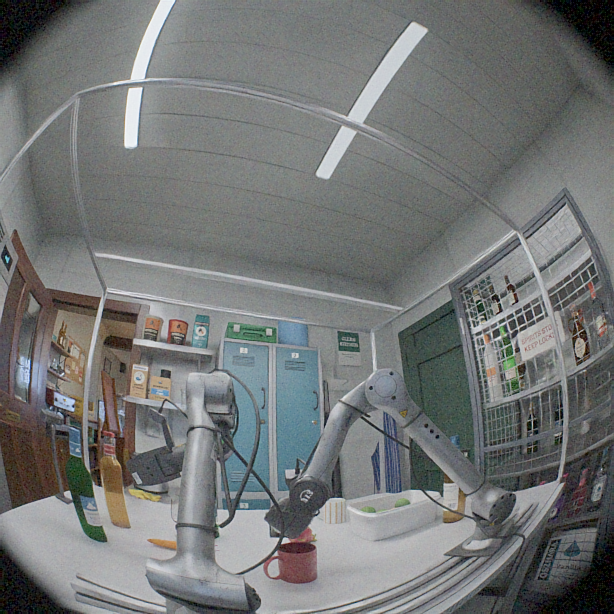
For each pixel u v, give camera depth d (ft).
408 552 1.400
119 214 5.678
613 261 1.919
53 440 1.422
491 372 3.540
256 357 5.129
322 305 8.053
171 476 1.590
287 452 4.545
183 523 0.687
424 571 0.846
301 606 0.713
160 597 0.427
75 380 8.776
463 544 0.989
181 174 4.989
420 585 0.718
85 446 2.505
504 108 3.101
